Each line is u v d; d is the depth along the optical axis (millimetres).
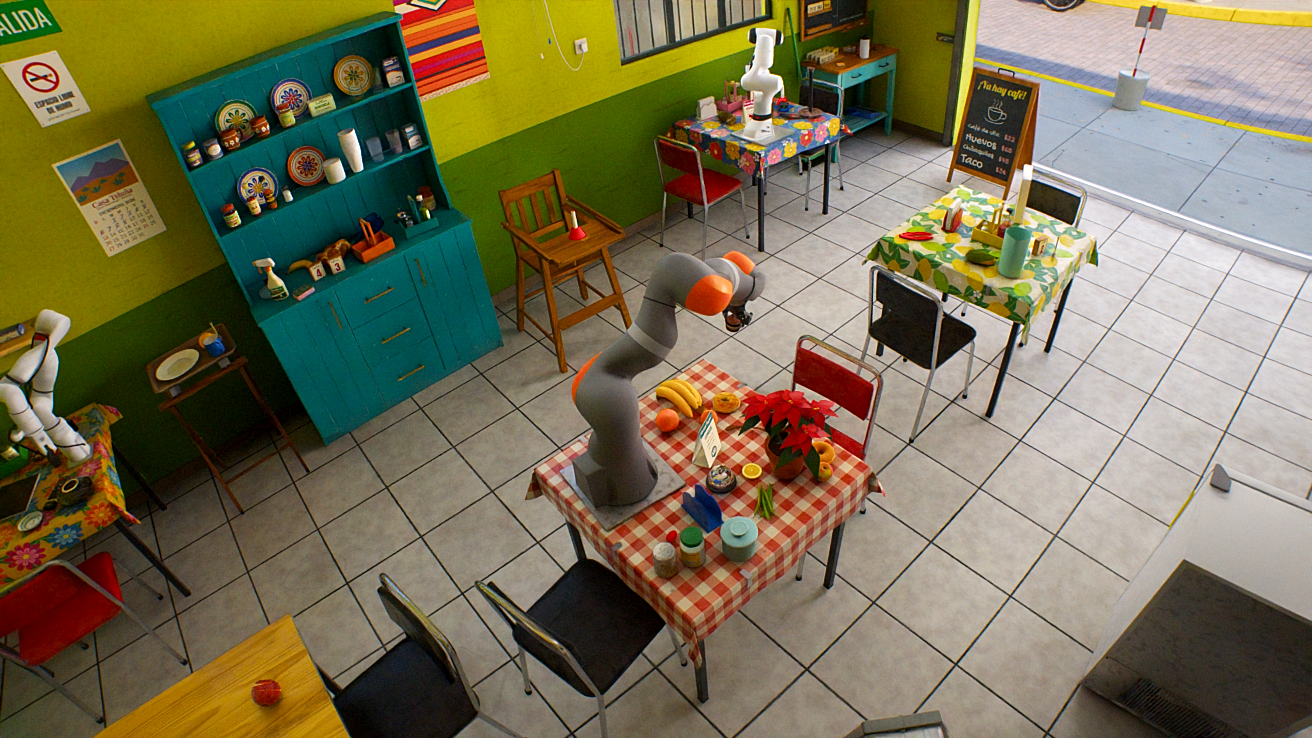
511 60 3718
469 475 3352
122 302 2916
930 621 2496
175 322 3134
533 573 2884
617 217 4788
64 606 2363
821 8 5037
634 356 1948
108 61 2460
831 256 4485
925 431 3247
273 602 2850
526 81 3843
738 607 1994
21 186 2446
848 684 2353
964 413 3302
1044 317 3789
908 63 5566
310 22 2931
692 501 2083
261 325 3030
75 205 2608
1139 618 1860
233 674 1809
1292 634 1529
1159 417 3097
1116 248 4255
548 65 3884
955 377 3503
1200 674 1792
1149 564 2115
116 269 2836
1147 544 2581
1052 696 2184
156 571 3018
